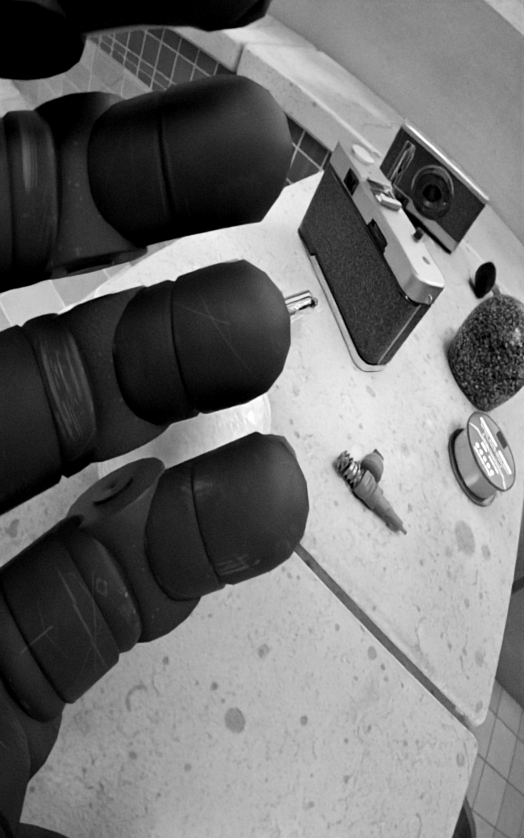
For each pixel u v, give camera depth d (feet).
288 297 0.730
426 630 0.617
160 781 0.373
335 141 1.717
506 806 3.216
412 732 0.519
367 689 0.528
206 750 0.411
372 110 1.968
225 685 0.459
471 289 1.344
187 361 0.197
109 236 0.167
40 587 0.168
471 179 1.239
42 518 0.453
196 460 0.217
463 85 1.941
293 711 0.475
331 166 0.855
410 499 0.737
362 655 0.551
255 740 0.439
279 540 0.202
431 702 0.557
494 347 0.880
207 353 0.196
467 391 0.973
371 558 0.640
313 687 0.501
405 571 0.656
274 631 0.518
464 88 1.946
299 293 0.749
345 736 0.483
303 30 2.287
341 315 0.875
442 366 1.001
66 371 0.182
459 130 2.084
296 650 0.517
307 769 0.443
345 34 2.165
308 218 0.944
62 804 0.315
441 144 2.188
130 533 0.196
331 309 0.899
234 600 0.516
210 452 0.221
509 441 0.997
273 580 0.553
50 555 0.179
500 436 0.858
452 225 1.317
